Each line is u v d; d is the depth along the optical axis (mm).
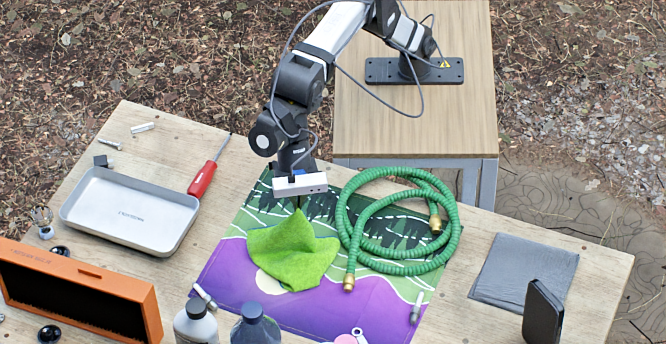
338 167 2668
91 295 2371
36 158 3810
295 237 2476
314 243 2498
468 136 2704
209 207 2613
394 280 2487
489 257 2507
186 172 2673
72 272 2336
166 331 2433
